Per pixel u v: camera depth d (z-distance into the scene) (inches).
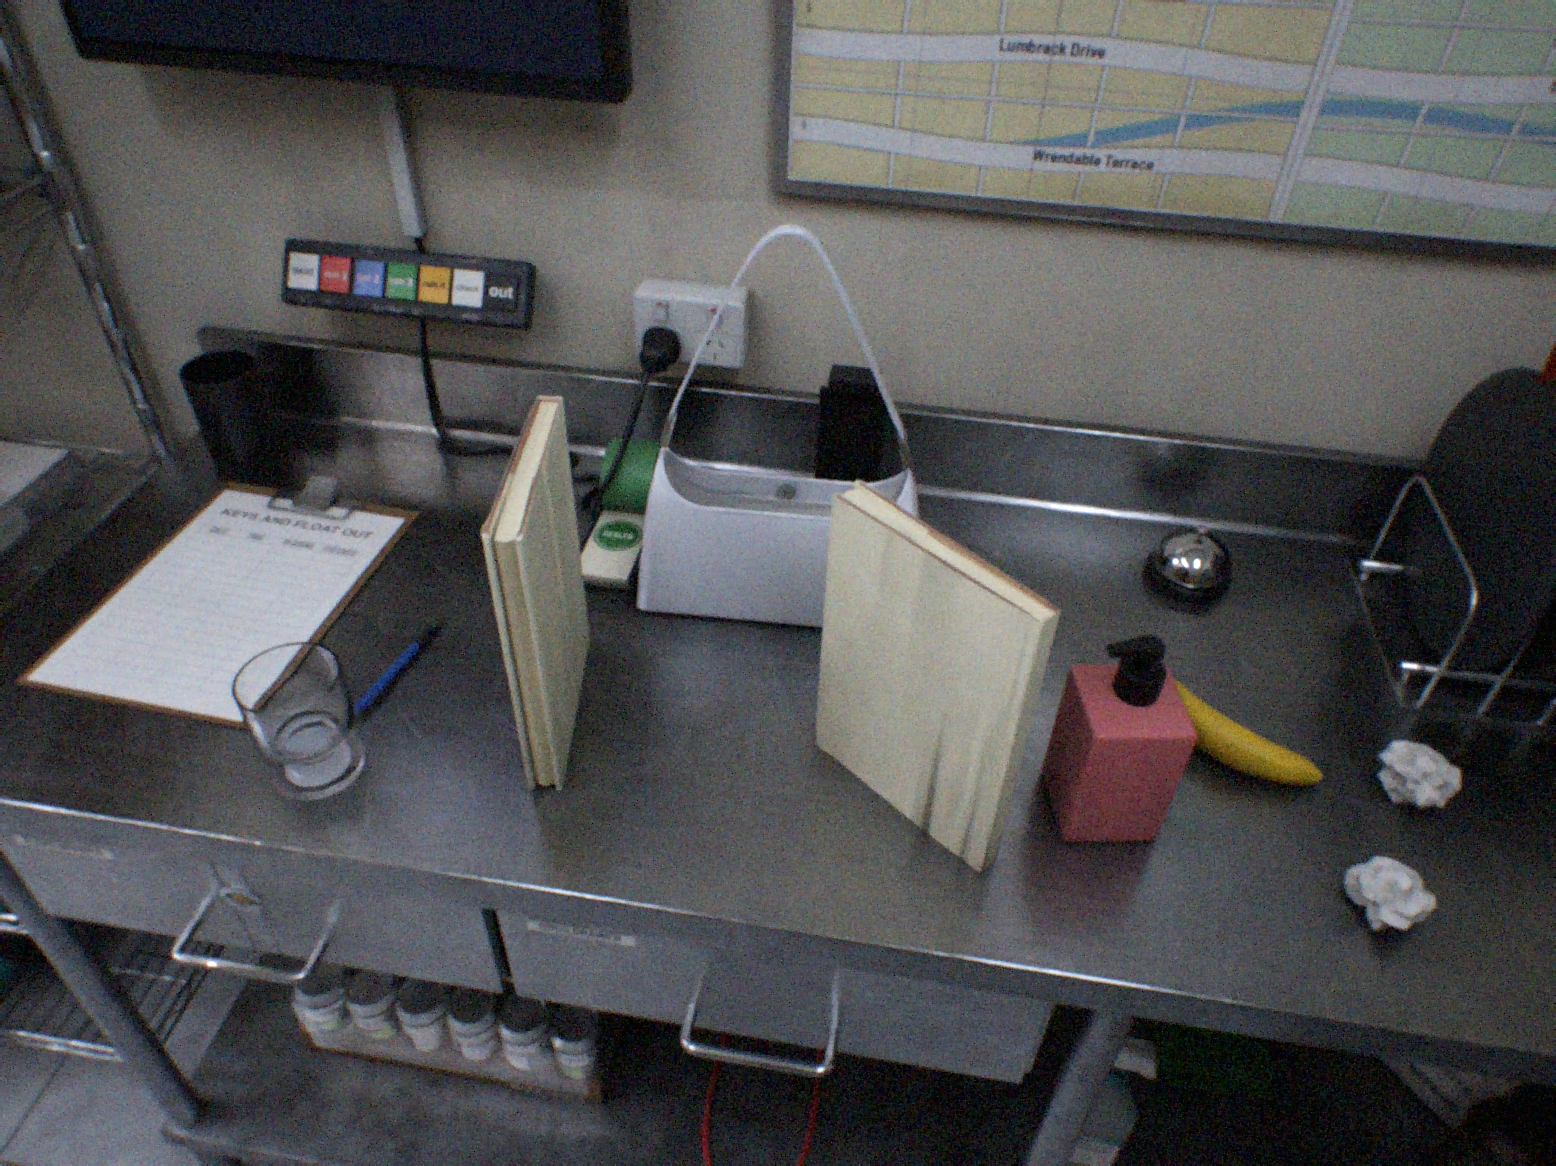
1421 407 43.32
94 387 53.93
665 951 34.49
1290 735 38.10
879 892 32.80
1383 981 31.03
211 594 41.85
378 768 35.87
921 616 29.97
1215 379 44.00
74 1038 59.27
